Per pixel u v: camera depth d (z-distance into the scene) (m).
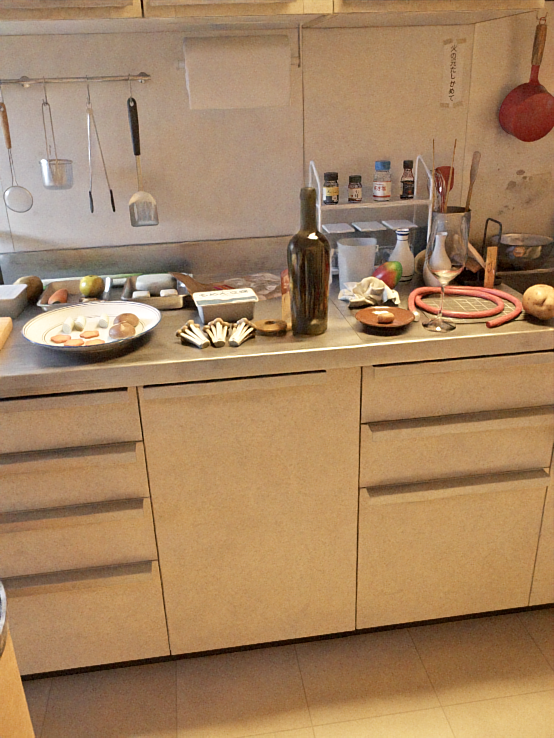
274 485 1.412
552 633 1.702
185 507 1.402
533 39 1.717
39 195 1.692
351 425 1.381
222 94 1.432
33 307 1.587
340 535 1.491
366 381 1.347
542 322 1.378
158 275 1.654
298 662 1.643
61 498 1.350
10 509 1.343
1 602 0.949
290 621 1.571
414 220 1.829
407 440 1.418
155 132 1.672
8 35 1.548
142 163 1.697
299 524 1.462
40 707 1.547
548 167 1.858
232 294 1.471
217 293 1.481
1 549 1.377
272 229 1.813
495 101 1.765
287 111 1.698
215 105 1.438
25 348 1.334
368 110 1.727
